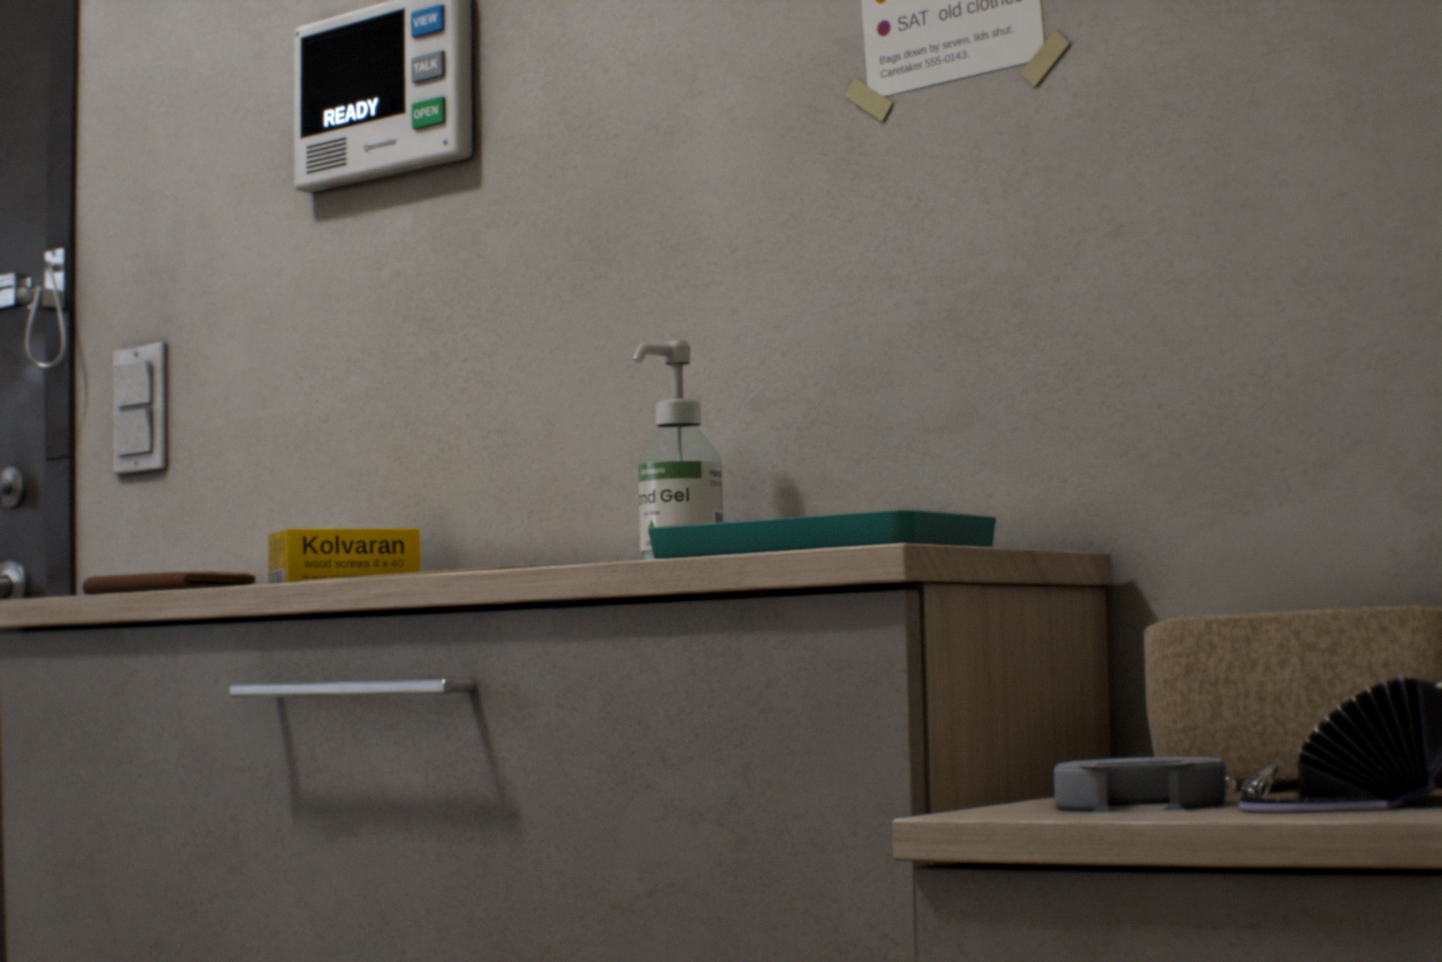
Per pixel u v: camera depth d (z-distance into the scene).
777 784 1.395
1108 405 1.564
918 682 1.352
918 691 1.352
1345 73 1.470
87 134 2.253
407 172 1.978
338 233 2.025
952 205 1.647
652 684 1.457
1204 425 1.520
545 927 1.500
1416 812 1.081
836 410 1.698
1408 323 1.437
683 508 1.660
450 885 1.552
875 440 1.677
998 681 1.423
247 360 2.089
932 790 1.352
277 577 1.848
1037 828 1.150
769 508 1.730
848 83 1.706
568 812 1.493
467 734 1.549
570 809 1.492
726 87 1.775
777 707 1.398
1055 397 1.589
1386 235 1.448
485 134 1.925
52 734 1.823
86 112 2.257
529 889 1.510
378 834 1.596
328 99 2.007
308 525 2.029
